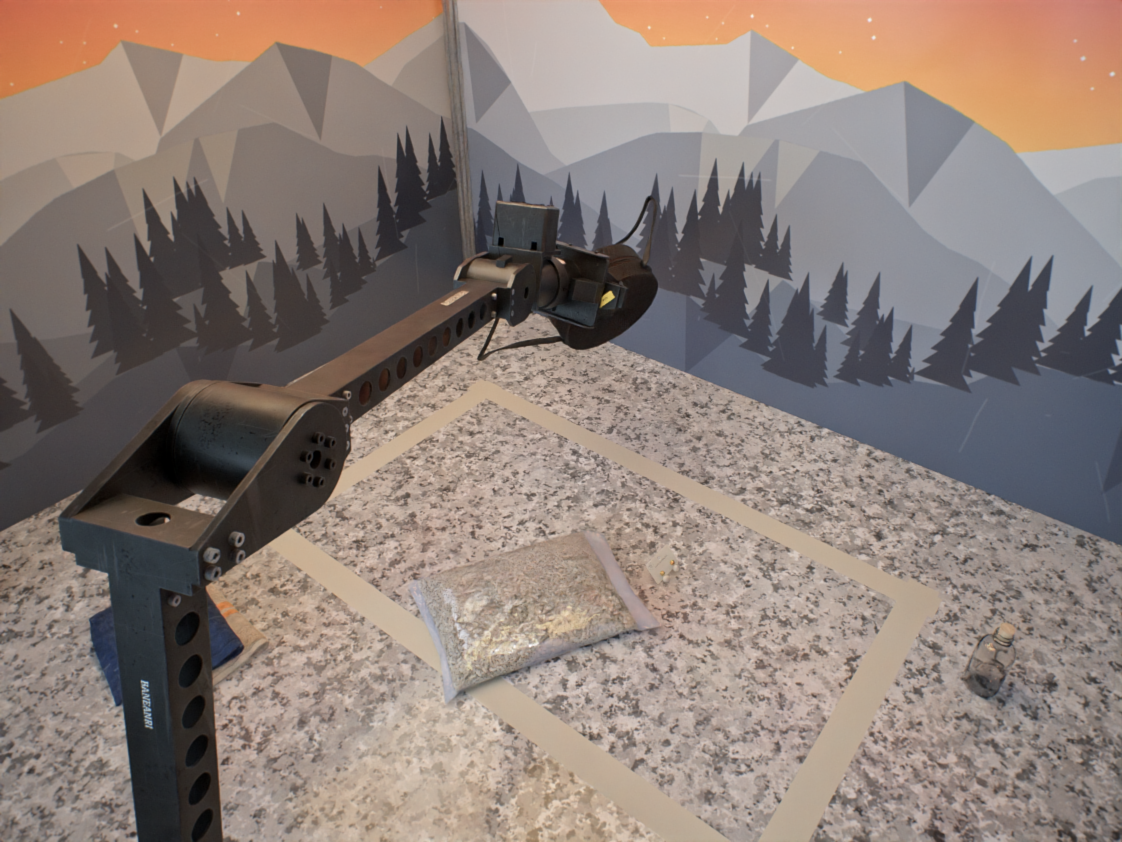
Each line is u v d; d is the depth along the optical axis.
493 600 0.959
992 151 0.959
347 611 0.987
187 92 1.080
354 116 1.307
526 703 0.882
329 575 1.035
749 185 1.182
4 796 0.794
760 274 1.241
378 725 0.860
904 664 0.926
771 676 0.912
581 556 1.020
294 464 0.441
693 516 1.129
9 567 1.044
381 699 0.886
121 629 0.405
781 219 1.175
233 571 1.040
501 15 1.320
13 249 0.983
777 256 1.208
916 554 1.070
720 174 1.203
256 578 1.030
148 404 1.203
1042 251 0.976
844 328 1.194
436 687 0.898
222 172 1.162
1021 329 1.034
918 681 0.907
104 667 0.904
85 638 0.952
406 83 1.367
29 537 1.089
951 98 0.960
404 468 1.212
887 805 0.790
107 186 1.043
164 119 1.069
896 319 1.136
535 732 0.853
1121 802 0.793
